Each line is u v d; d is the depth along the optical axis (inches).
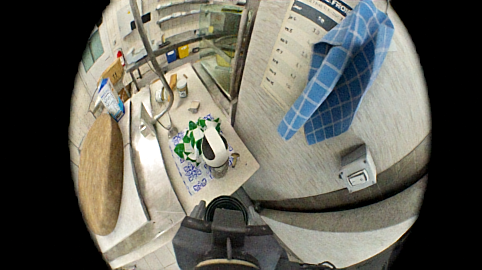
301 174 13.65
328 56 3.92
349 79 4.71
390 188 2.70
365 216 4.47
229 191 15.36
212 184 15.15
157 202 9.99
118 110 9.78
